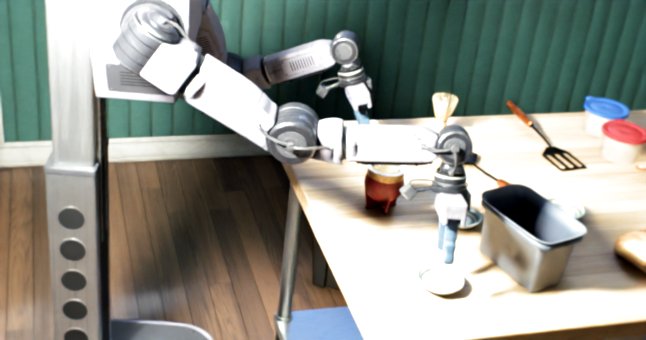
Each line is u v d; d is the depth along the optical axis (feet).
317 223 6.598
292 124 5.641
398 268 6.159
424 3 12.662
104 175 6.941
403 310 5.761
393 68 13.052
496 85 13.655
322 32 12.482
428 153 5.720
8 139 12.080
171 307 9.975
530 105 14.001
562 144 8.052
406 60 13.042
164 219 11.485
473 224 6.596
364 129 5.737
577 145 8.062
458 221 5.621
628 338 6.259
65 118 6.387
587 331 5.828
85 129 6.430
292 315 8.713
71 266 6.950
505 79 13.644
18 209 11.379
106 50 5.862
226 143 12.947
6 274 10.216
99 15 5.746
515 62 13.538
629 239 6.361
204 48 7.234
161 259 10.735
